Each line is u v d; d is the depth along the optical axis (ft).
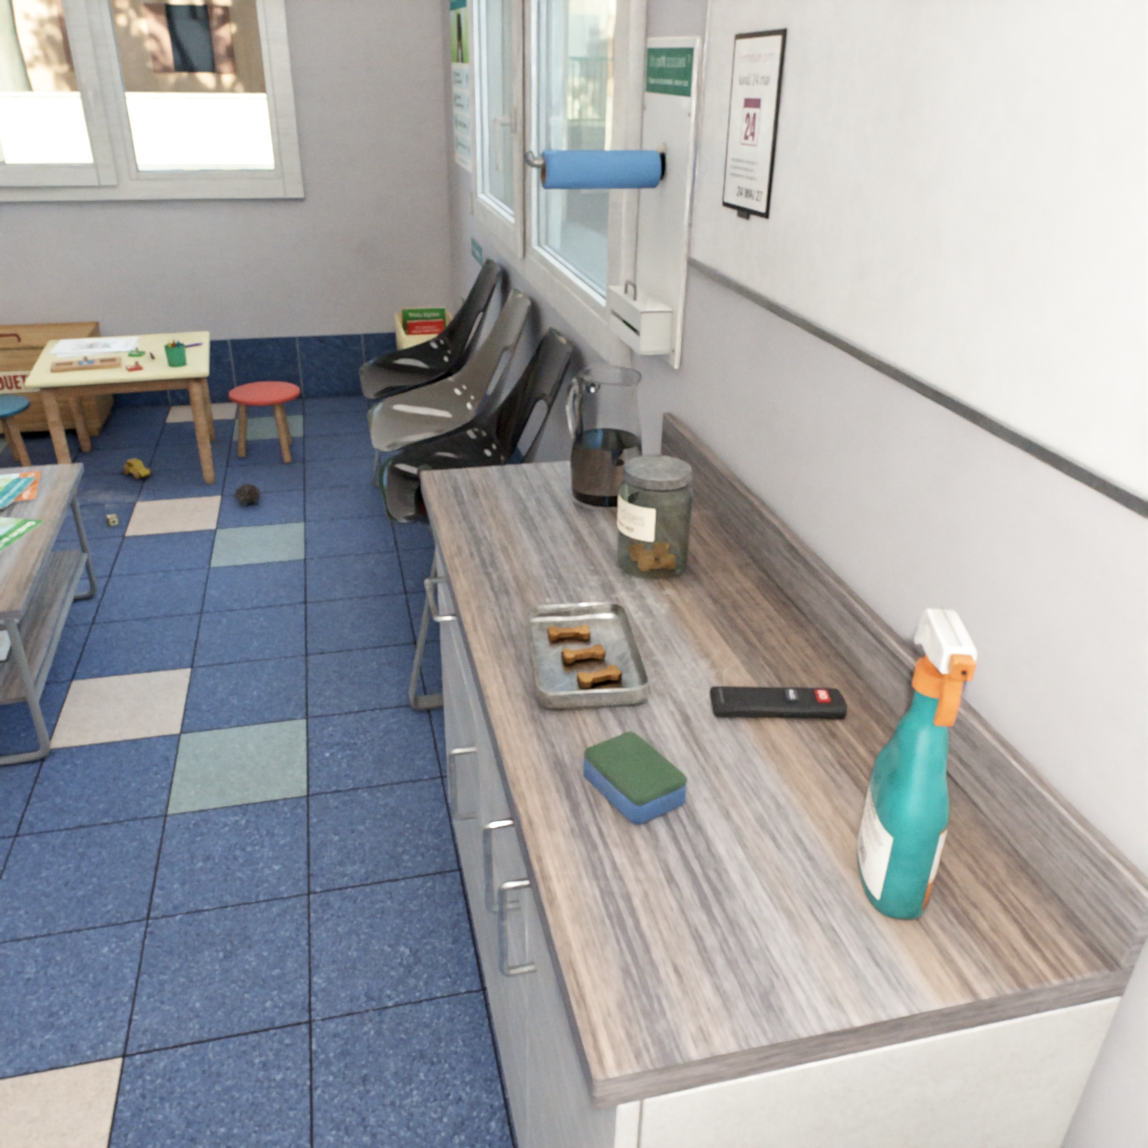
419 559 10.941
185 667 8.961
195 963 6.061
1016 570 3.038
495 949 4.819
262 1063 5.470
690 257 5.335
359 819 7.221
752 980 2.589
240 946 6.181
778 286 4.355
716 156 4.882
